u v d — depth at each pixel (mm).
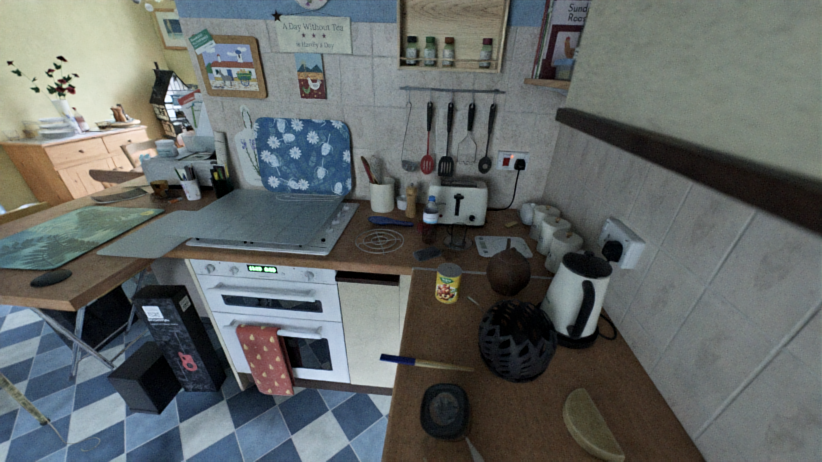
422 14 1199
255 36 1289
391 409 634
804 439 420
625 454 570
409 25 1220
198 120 1730
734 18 250
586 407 619
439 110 1375
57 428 1425
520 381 678
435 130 1420
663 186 715
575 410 614
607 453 545
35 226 1255
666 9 330
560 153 1338
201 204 1517
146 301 1282
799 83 201
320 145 1483
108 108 3482
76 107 3177
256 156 1552
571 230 1179
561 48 1052
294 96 1397
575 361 753
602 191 977
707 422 565
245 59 1318
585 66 511
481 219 1347
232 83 1371
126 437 1400
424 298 943
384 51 1277
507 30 1206
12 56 2683
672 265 672
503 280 913
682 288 641
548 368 732
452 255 1169
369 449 1387
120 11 3538
